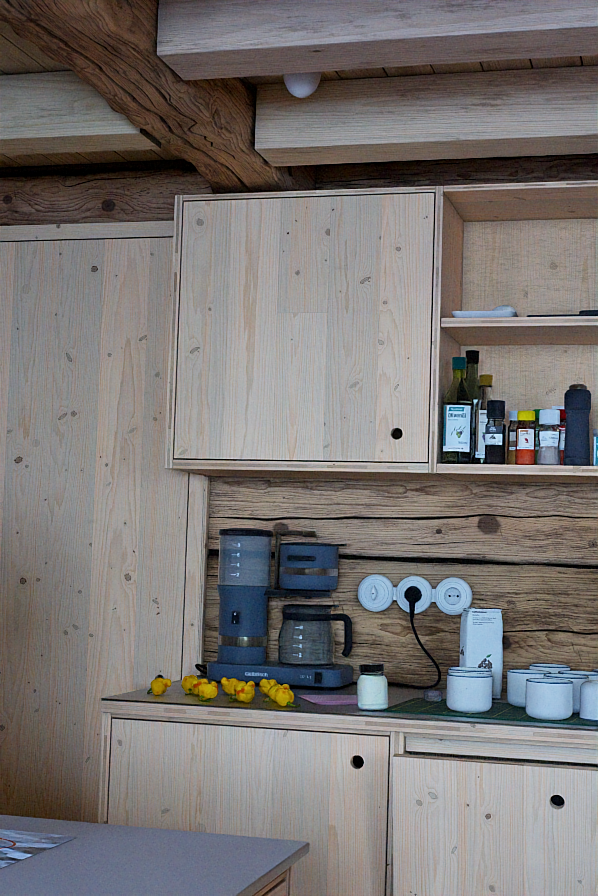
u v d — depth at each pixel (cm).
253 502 349.5
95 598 355.4
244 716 282.0
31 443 363.2
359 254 315.3
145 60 245.4
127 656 352.0
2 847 145.5
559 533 329.5
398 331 311.7
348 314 314.9
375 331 313.0
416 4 233.0
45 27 228.2
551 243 333.6
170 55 244.7
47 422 362.5
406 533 338.6
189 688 304.3
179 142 290.8
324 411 314.7
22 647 359.5
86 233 363.6
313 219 318.7
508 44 234.7
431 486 338.1
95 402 359.5
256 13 240.2
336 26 236.3
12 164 371.2
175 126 280.4
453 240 325.6
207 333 323.2
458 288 333.3
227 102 287.1
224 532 333.9
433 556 336.4
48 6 218.0
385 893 273.7
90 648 354.7
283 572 329.9
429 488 338.2
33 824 158.3
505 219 335.7
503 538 332.3
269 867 140.7
